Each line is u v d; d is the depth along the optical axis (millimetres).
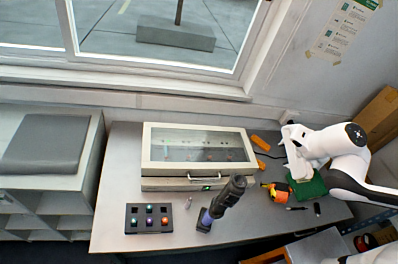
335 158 514
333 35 732
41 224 870
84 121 756
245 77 925
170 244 597
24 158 579
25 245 1004
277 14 695
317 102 1040
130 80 784
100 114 814
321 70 869
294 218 770
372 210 1258
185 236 627
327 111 1117
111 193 663
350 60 844
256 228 705
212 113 950
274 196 775
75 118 753
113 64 776
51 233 1048
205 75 896
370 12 668
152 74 837
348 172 451
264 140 1067
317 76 895
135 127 905
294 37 724
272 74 852
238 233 677
